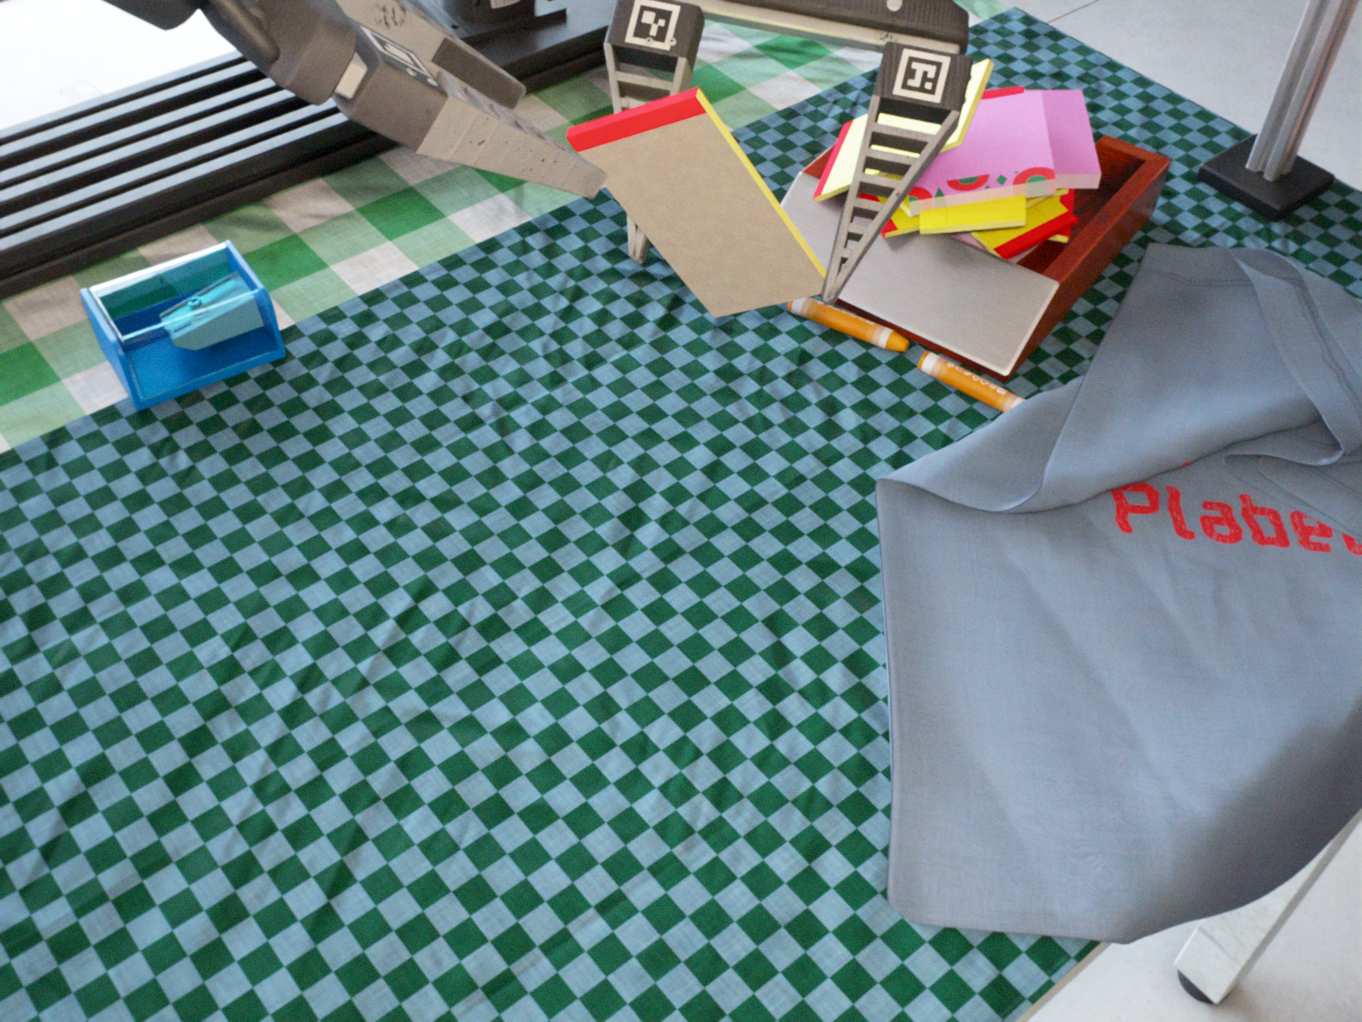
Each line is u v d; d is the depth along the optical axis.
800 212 0.807
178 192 0.810
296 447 0.709
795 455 0.715
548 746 0.594
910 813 0.570
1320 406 0.716
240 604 0.641
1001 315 0.756
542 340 0.769
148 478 0.692
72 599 0.640
